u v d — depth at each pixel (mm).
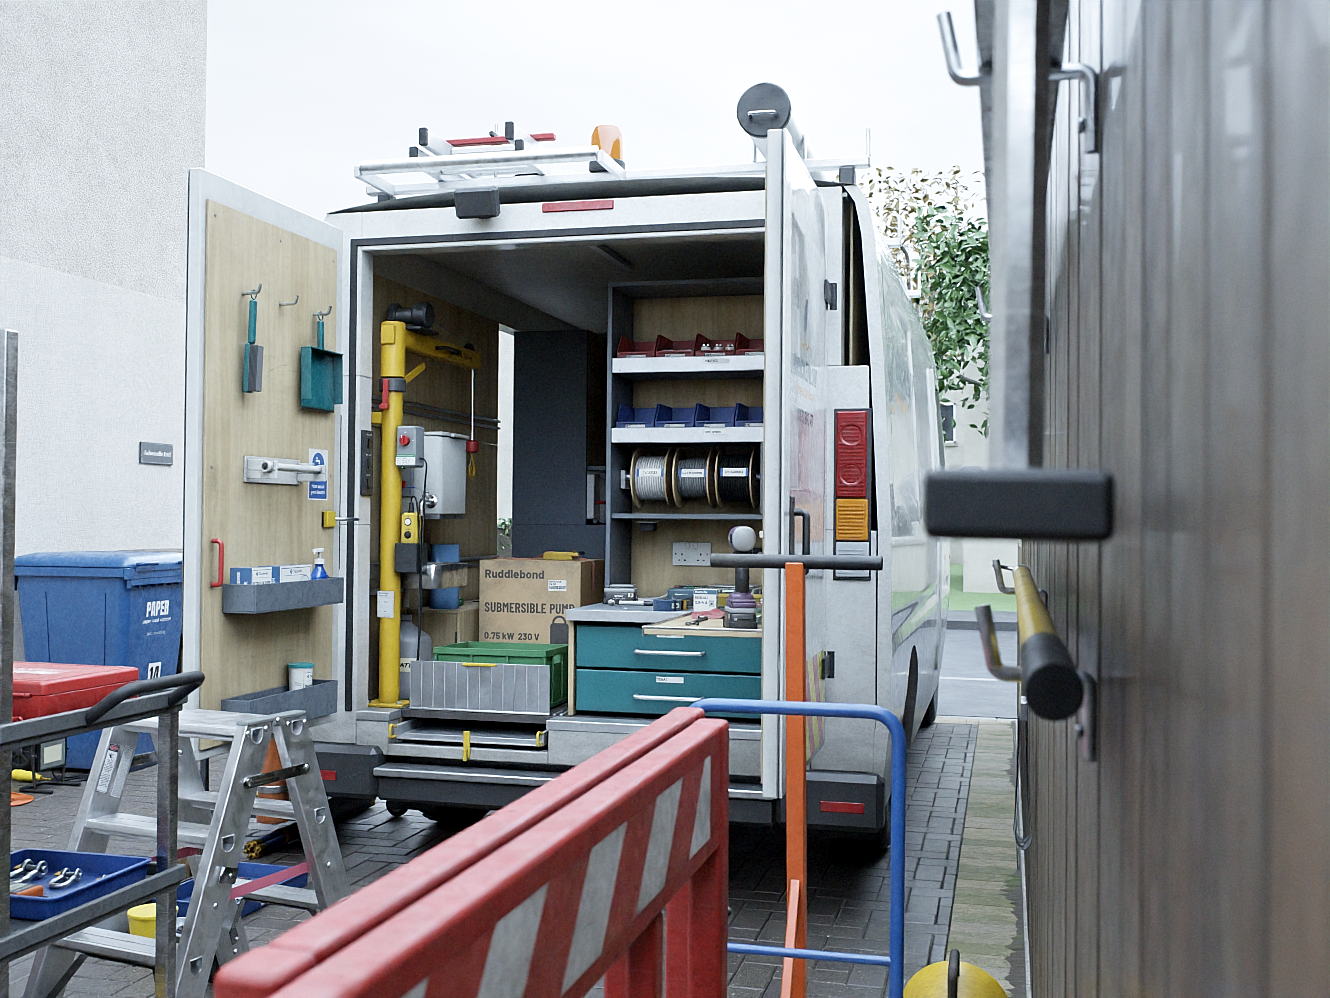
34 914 2343
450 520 5422
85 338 7054
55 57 6818
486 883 842
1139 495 649
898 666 4288
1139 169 655
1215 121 423
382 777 4352
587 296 5943
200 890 2840
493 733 4445
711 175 4468
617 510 4836
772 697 3174
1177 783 505
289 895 3292
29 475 6649
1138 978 640
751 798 4021
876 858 4845
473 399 5650
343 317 4466
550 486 5883
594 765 1245
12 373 2195
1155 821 577
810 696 3623
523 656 4462
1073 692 713
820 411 3838
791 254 3320
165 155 7717
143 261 7526
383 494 4561
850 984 3528
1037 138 625
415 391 5096
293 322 4040
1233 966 382
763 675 3184
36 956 2943
